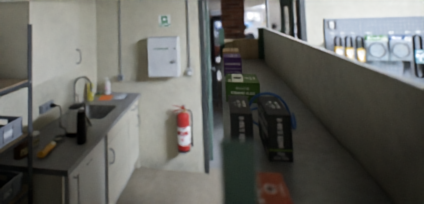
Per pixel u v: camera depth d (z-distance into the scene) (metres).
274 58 1.329
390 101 0.425
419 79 2.431
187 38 2.897
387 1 2.533
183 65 2.891
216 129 3.799
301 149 0.580
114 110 2.440
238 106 0.595
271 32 1.379
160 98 2.924
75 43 2.160
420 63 2.436
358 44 2.544
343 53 2.566
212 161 2.995
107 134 2.146
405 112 0.391
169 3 2.957
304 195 0.438
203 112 2.816
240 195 0.228
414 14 2.483
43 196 1.547
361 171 0.496
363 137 0.512
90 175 1.848
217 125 3.930
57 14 1.936
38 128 2.082
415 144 0.373
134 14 3.032
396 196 0.419
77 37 2.194
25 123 1.947
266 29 1.522
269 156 0.538
